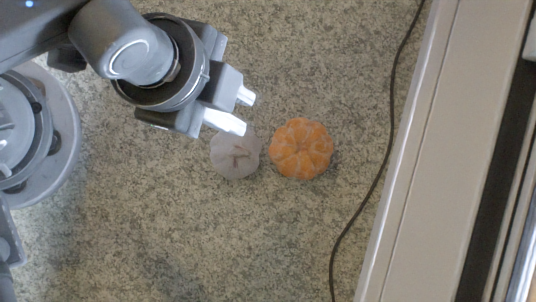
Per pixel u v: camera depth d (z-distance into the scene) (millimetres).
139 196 1219
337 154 1220
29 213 1218
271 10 1227
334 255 1216
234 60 1224
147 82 869
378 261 1102
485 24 1105
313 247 1216
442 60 1110
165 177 1219
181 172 1220
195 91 896
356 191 1218
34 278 1215
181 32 887
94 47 809
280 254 1216
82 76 1224
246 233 1217
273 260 1215
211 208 1218
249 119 1222
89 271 1215
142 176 1219
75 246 1216
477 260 1088
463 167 1099
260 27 1226
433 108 1102
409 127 1107
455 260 1096
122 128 1222
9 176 1117
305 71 1224
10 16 807
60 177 1174
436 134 1101
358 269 1215
